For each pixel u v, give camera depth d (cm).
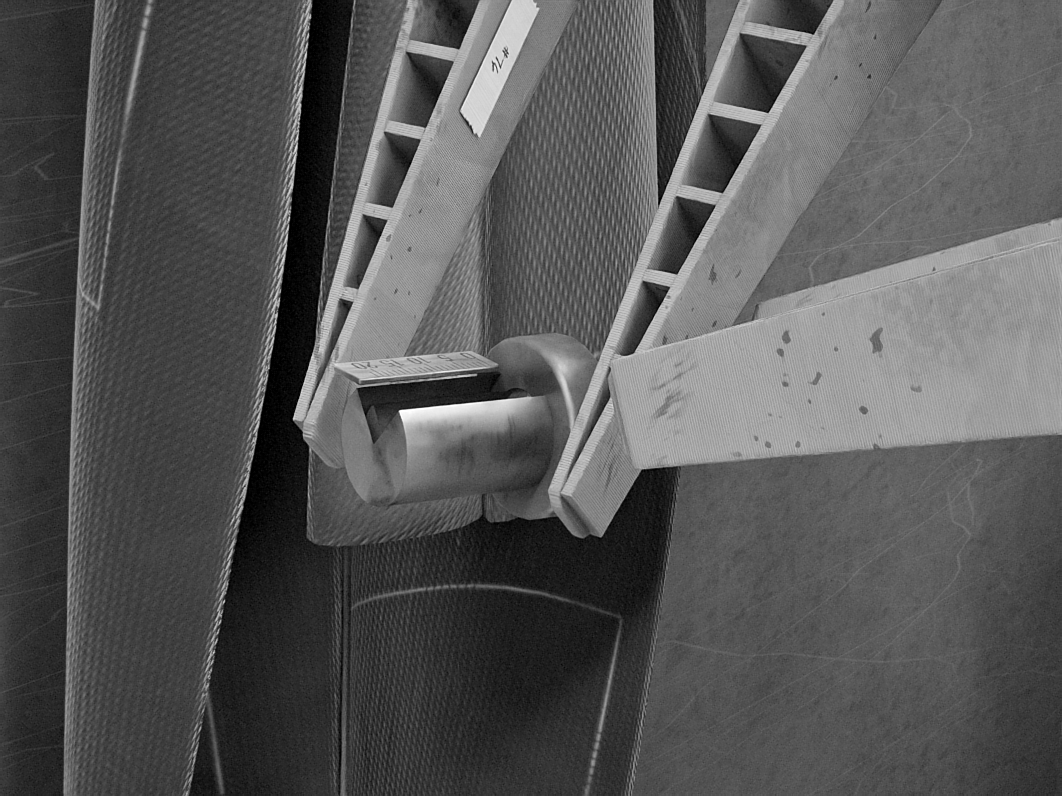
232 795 119.2
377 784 128.6
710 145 45.9
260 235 97.7
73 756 106.5
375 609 125.9
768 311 47.1
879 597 164.6
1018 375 38.4
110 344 100.7
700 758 152.0
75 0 104.6
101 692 104.1
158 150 98.2
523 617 130.9
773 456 40.6
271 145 97.1
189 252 98.5
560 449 45.7
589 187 109.2
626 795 132.9
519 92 49.3
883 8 46.6
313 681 118.0
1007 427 38.7
